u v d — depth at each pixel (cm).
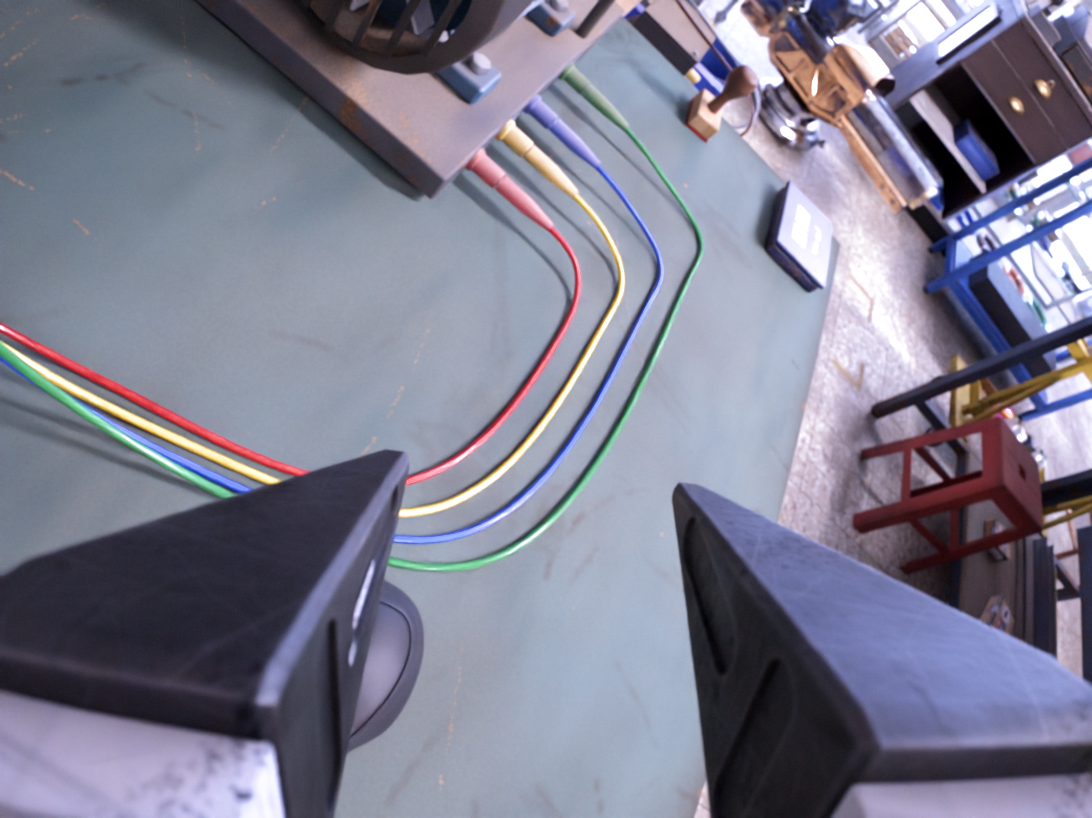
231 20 32.7
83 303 25.5
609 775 31.1
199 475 25.7
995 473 164.8
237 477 26.8
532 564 32.9
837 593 6.7
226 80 32.7
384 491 8.2
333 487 8.0
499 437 34.5
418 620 27.8
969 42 253.3
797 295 55.8
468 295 36.6
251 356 28.8
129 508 24.1
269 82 34.2
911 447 194.0
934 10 435.1
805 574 7.1
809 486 188.0
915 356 257.8
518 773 28.8
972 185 297.7
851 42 367.6
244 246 30.3
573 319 40.3
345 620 6.2
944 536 223.2
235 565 5.6
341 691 6.3
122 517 23.8
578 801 29.8
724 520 8.7
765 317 51.9
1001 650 5.6
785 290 55.0
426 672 28.2
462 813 26.8
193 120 30.9
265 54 33.5
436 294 35.4
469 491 32.1
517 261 39.4
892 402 215.8
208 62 32.5
